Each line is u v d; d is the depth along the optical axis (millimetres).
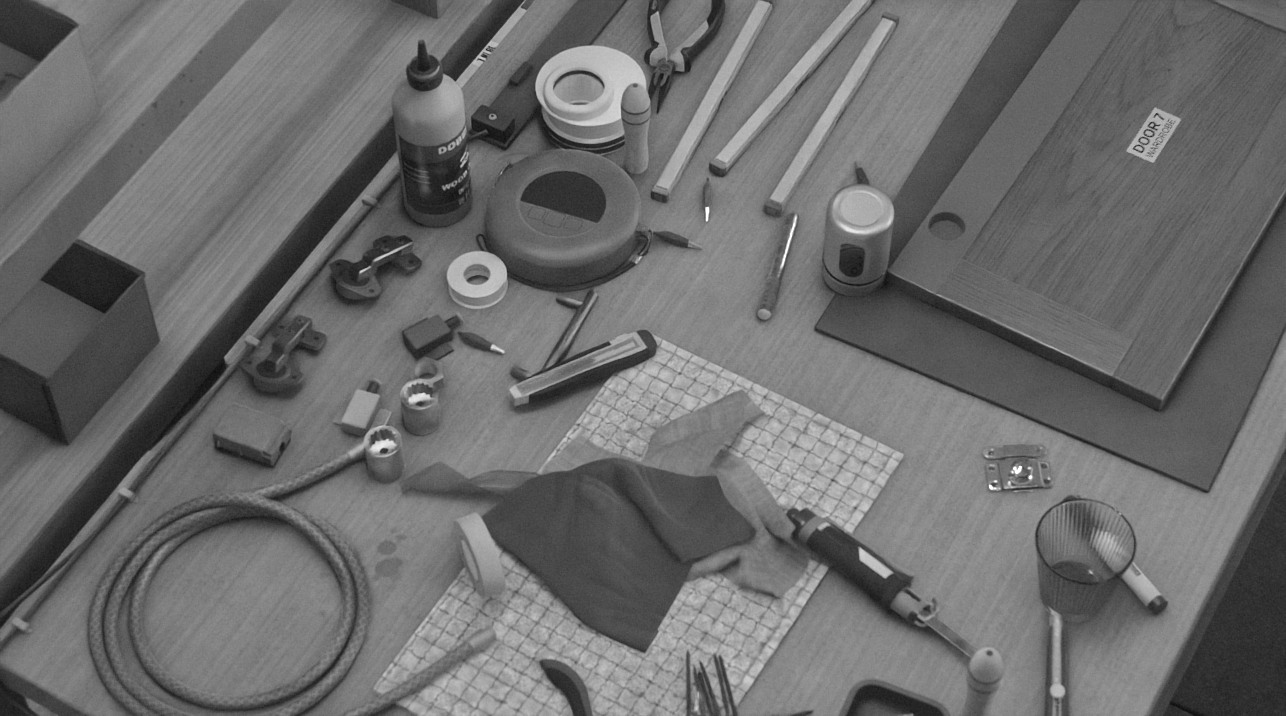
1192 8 2598
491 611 2174
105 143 2061
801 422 2294
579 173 2440
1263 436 2286
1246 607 3197
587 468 2228
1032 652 2149
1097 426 2289
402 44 2572
